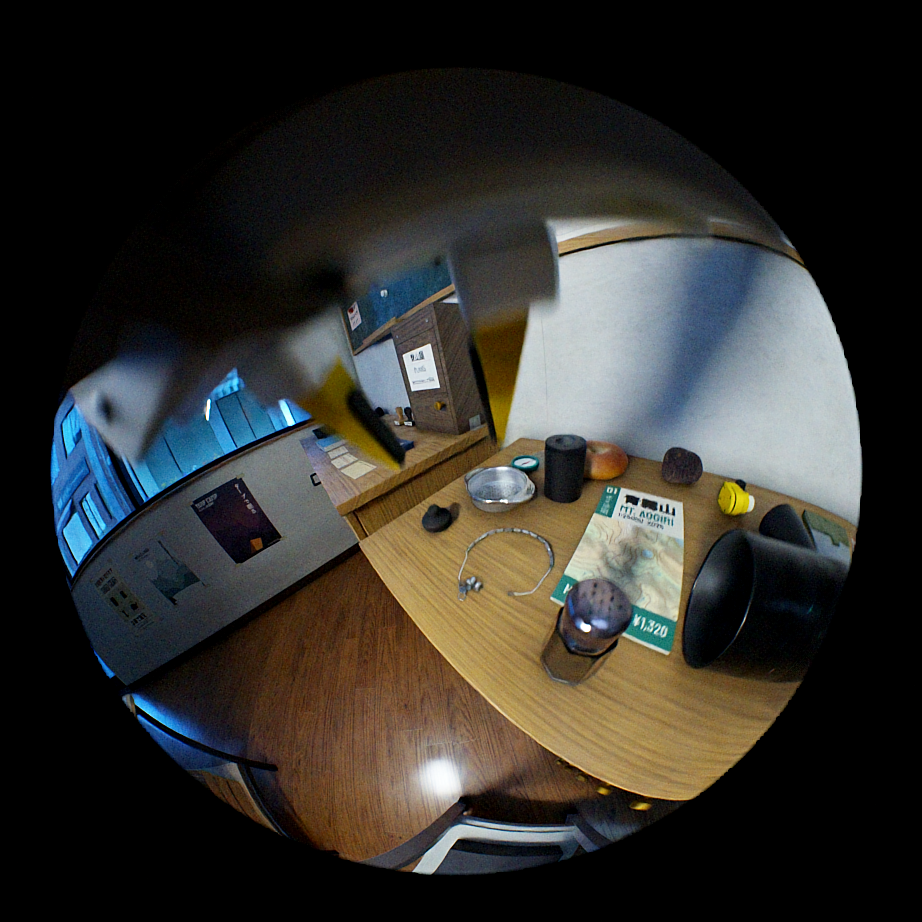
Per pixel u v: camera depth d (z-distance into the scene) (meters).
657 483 0.267
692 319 0.190
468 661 0.140
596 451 0.338
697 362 0.214
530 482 0.294
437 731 0.511
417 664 0.756
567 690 0.106
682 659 0.089
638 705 0.078
